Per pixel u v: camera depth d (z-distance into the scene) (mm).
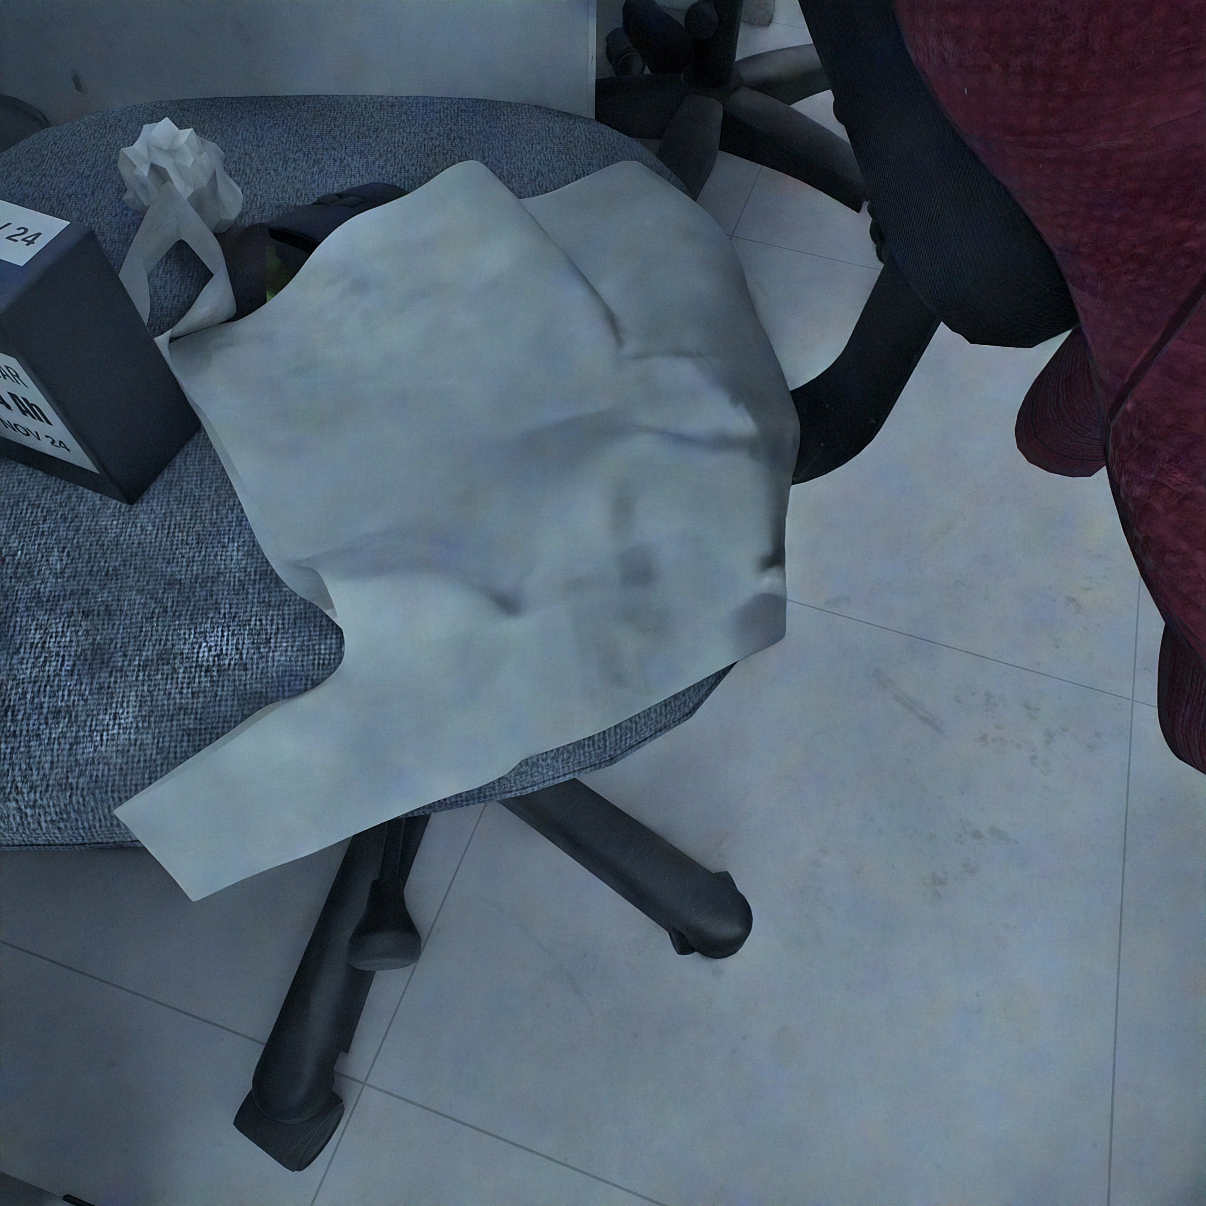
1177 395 184
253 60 904
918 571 1004
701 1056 755
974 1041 765
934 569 1006
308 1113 661
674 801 865
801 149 1203
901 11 210
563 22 780
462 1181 708
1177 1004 783
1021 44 191
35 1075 741
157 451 403
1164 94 177
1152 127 182
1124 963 799
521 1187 707
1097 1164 723
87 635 375
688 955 795
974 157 254
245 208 511
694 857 838
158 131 466
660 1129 728
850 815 861
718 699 920
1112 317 200
